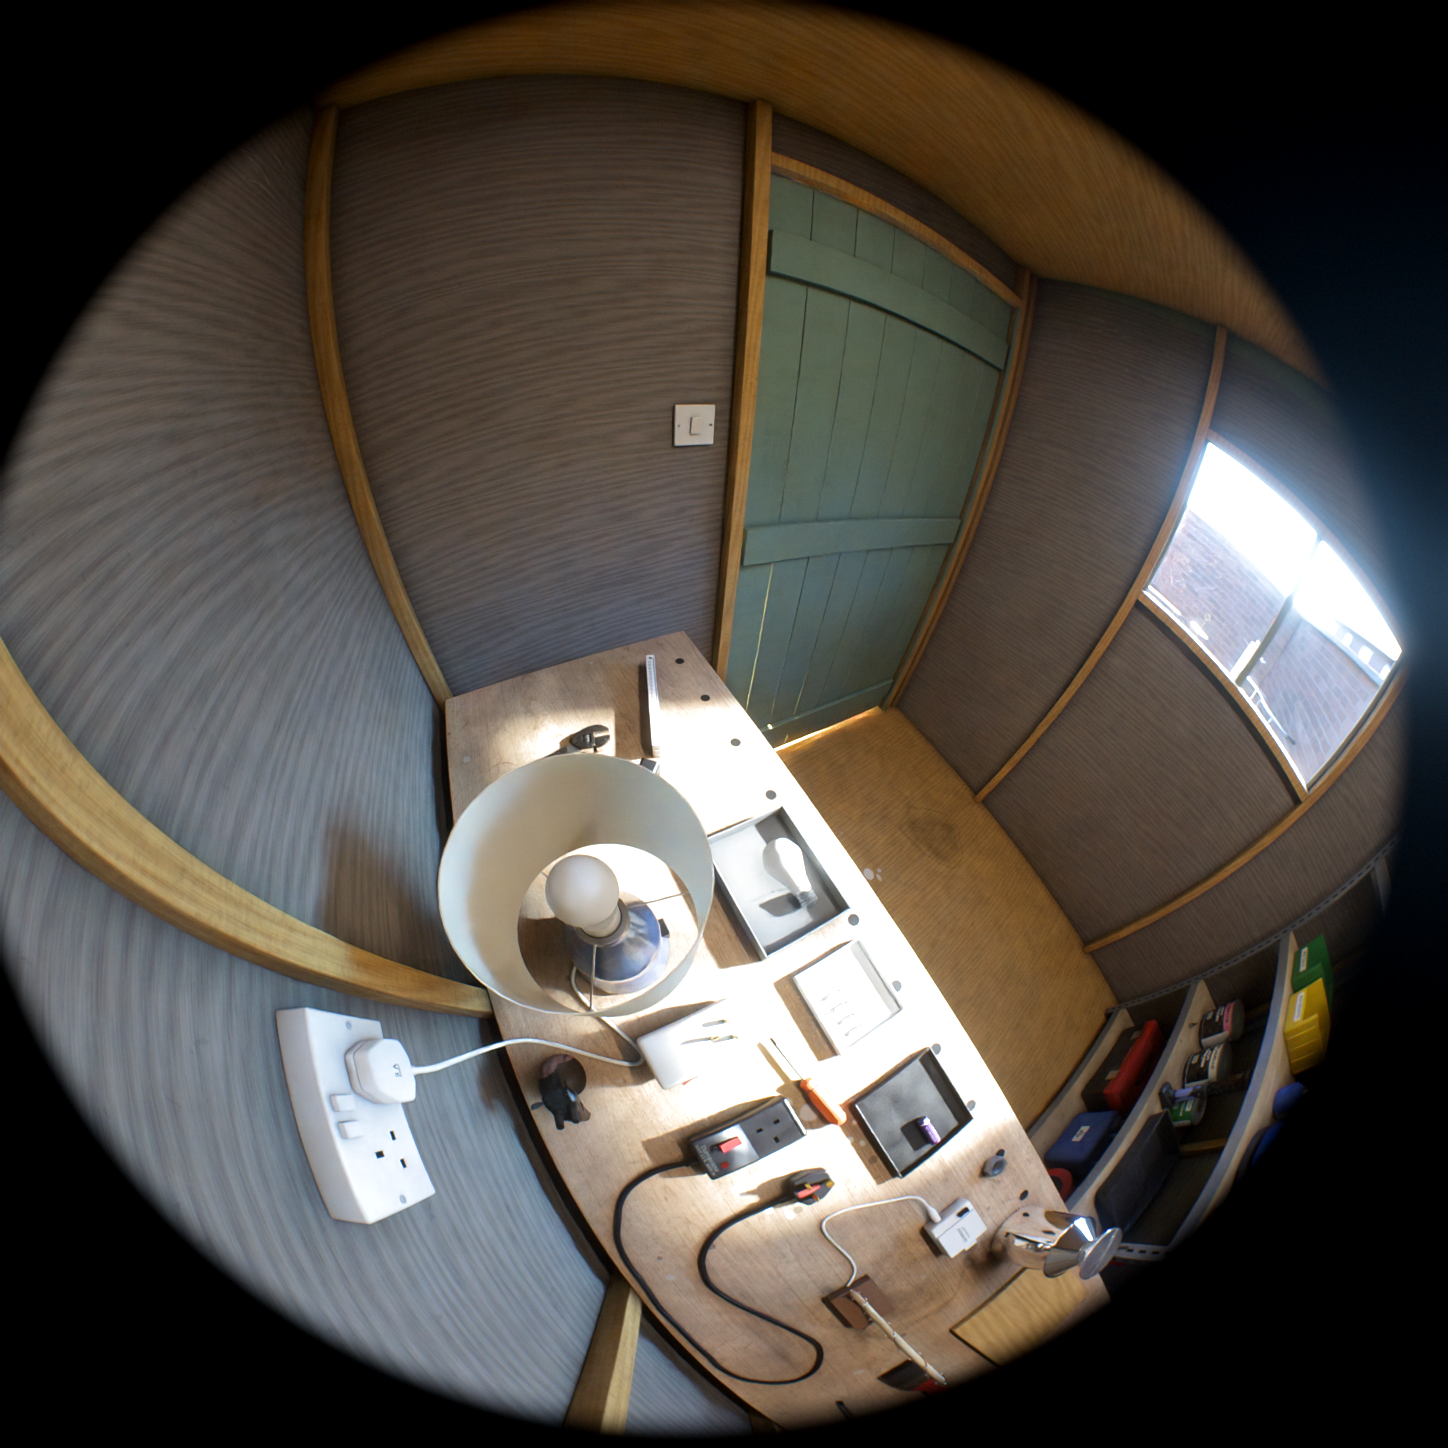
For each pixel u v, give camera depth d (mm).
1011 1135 234
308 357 258
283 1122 69
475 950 237
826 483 897
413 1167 114
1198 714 575
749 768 686
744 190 310
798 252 424
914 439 879
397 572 616
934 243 399
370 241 189
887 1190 226
